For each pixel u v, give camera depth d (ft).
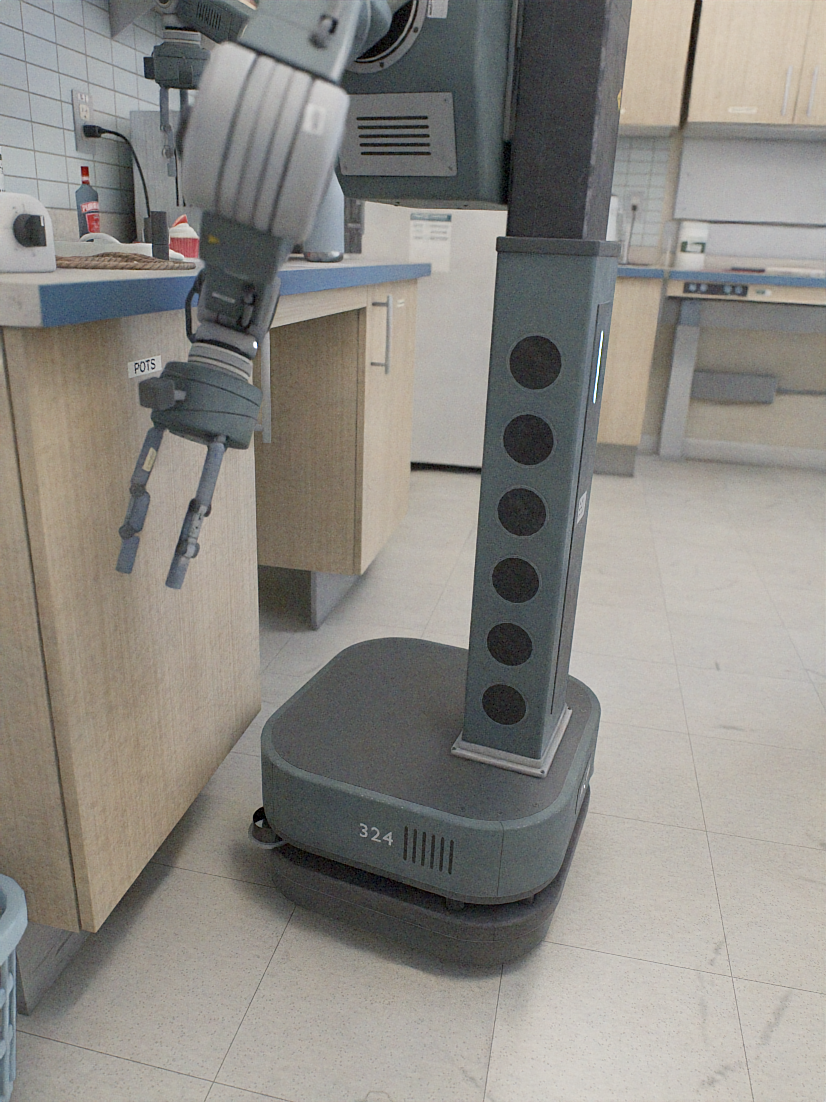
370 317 5.792
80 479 2.603
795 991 3.514
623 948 3.709
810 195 11.248
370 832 3.388
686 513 10.093
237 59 1.562
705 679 6.129
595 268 2.822
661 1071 3.143
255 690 4.371
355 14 1.911
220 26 4.344
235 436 2.592
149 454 2.621
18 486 2.412
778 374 12.244
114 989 3.392
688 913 3.923
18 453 2.394
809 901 4.022
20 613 2.567
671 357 12.433
